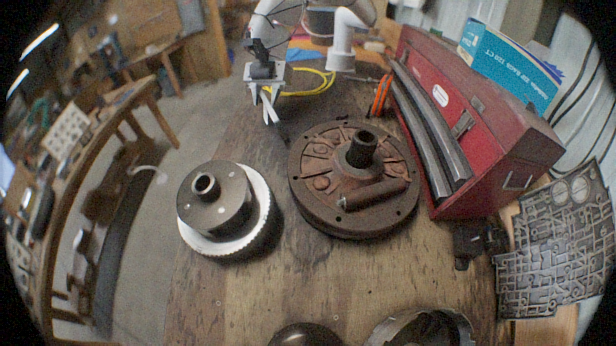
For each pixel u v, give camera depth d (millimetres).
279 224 331
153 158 1623
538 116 138
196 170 274
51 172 391
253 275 276
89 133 590
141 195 1348
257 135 467
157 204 1307
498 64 147
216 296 248
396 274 276
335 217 273
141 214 1235
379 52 939
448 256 286
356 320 234
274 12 323
